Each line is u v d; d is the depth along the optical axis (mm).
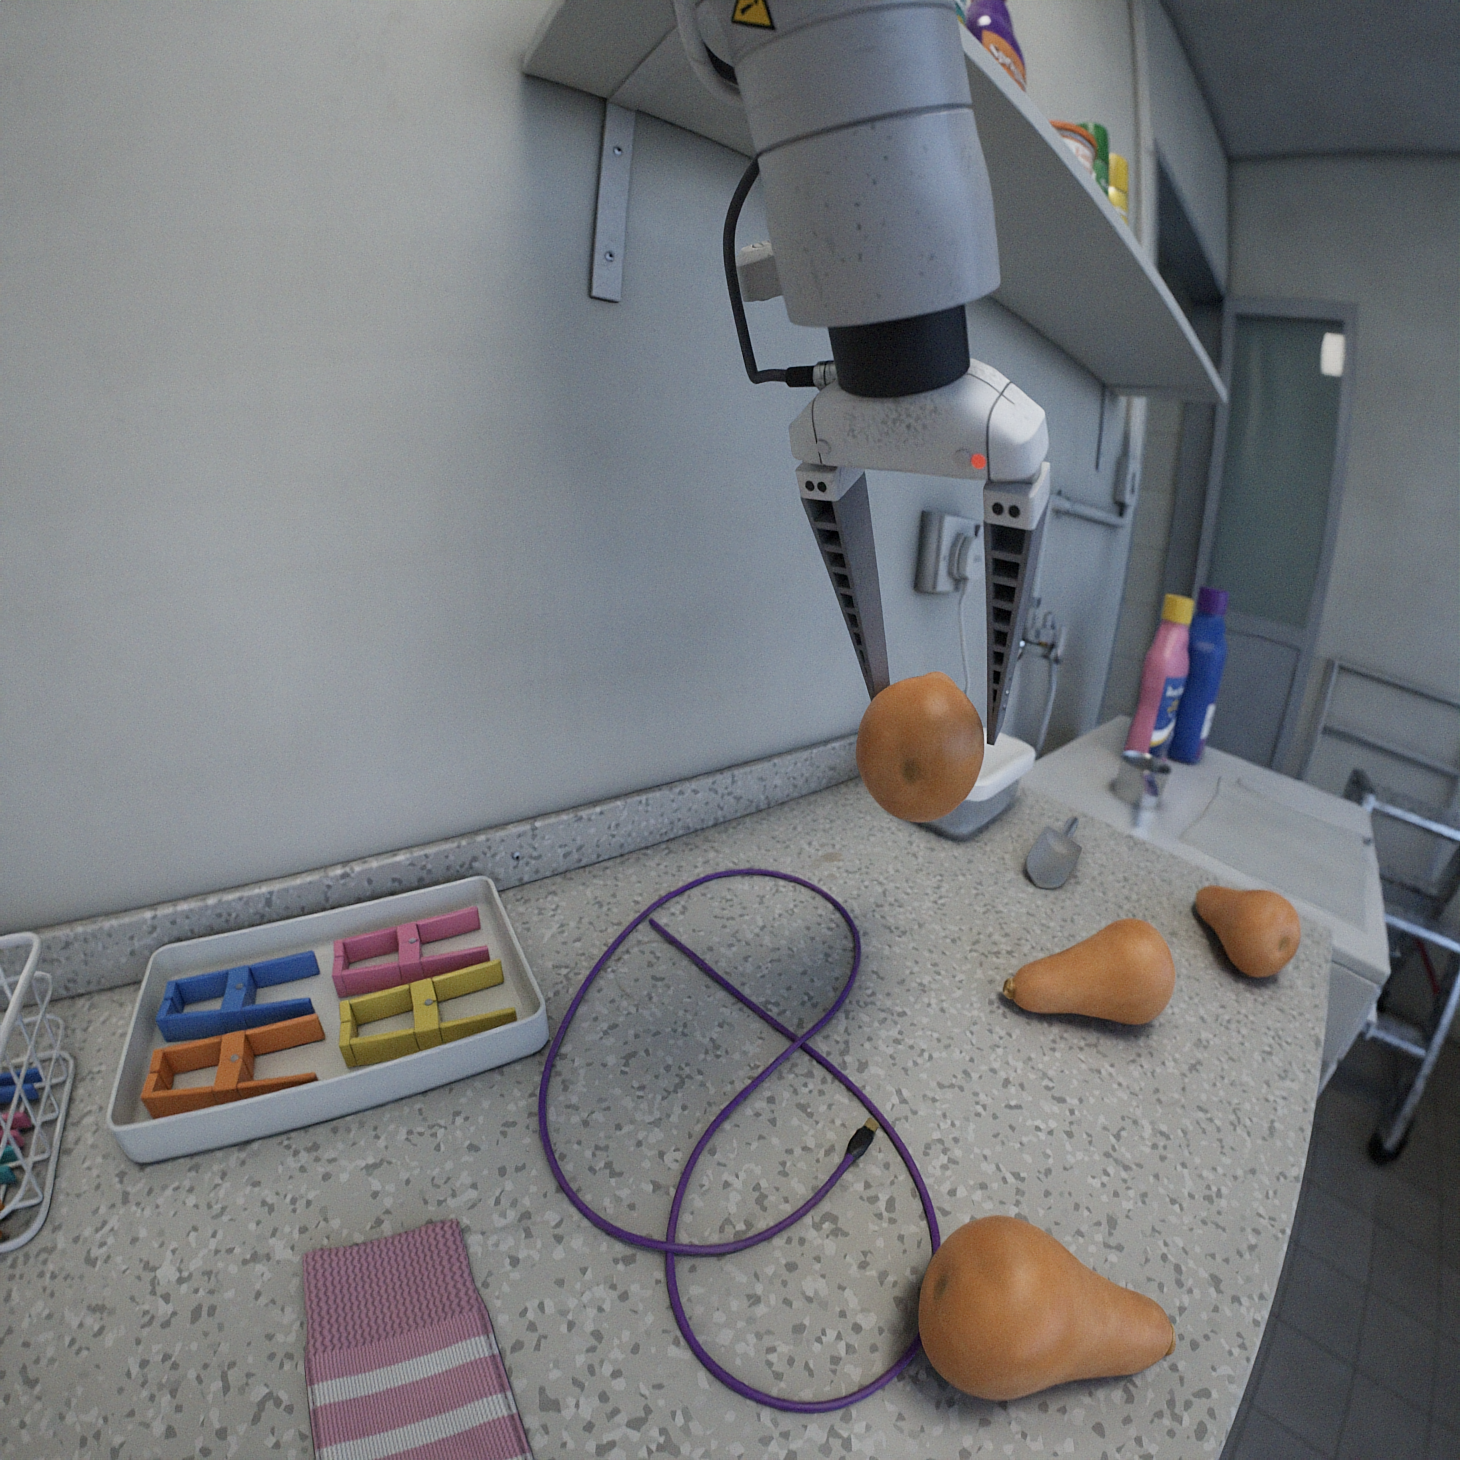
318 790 353
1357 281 1101
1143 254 457
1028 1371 132
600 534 439
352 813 372
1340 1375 465
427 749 398
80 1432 69
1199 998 357
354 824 375
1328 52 697
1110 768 856
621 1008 354
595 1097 291
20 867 221
